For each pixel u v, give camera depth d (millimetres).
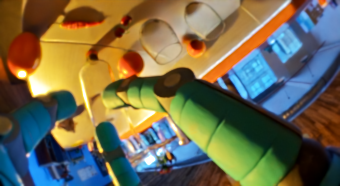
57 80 207
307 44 2982
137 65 284
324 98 701
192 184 1707
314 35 2428
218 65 427
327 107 549
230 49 411
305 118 957
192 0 249
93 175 3418
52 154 1553
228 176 876
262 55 4940
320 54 2129
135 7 196
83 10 132
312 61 2736
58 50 154
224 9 341
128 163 65
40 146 1051
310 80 1915
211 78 448
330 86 629
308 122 833
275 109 3306
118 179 52
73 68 222
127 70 279
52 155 1537
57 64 175
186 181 1920
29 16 55
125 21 199
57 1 82
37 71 137
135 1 183
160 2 215
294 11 199
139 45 314
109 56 279
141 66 295
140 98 52
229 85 4488
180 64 547
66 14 113
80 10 128
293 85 3270
